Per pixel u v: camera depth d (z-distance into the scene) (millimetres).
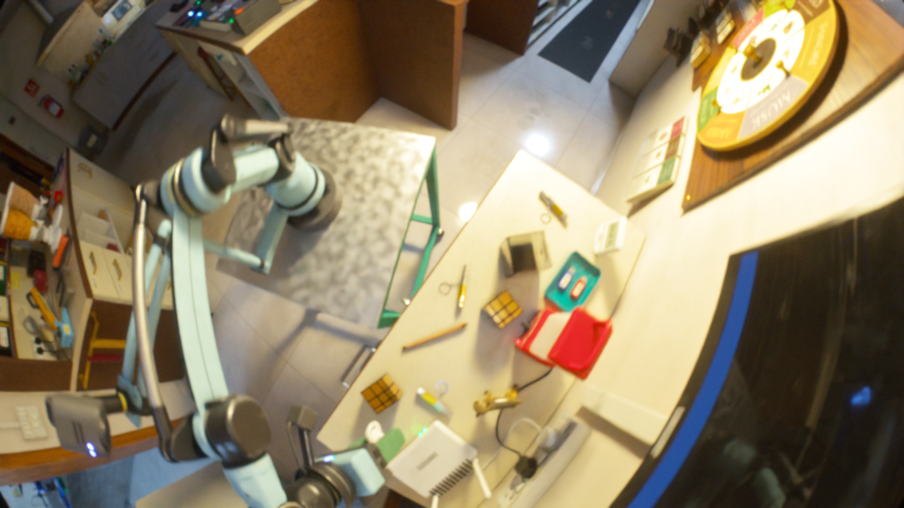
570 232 650
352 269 623
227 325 1369
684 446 172
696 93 691
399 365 574
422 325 595
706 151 490
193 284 207
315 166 632
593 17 2089
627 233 654
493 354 584
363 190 667
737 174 348
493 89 1768
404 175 678
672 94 958
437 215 1188
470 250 634
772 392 117
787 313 138
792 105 193
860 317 56
